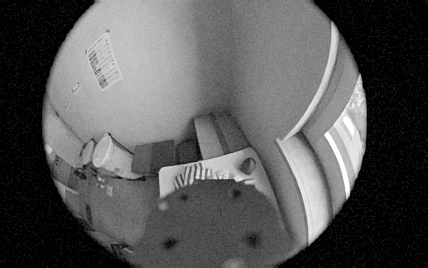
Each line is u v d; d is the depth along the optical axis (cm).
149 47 37.8
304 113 18.4
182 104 76.2
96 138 74.1
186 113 84.3
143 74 49.4
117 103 56.5
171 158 83.4
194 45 44.5
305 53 10.4
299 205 13.0
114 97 51.8
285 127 28.7
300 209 11.1
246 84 51.3
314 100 14.5
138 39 31.1
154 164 78.6
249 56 38.3
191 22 32.5
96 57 22.5
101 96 45.1
